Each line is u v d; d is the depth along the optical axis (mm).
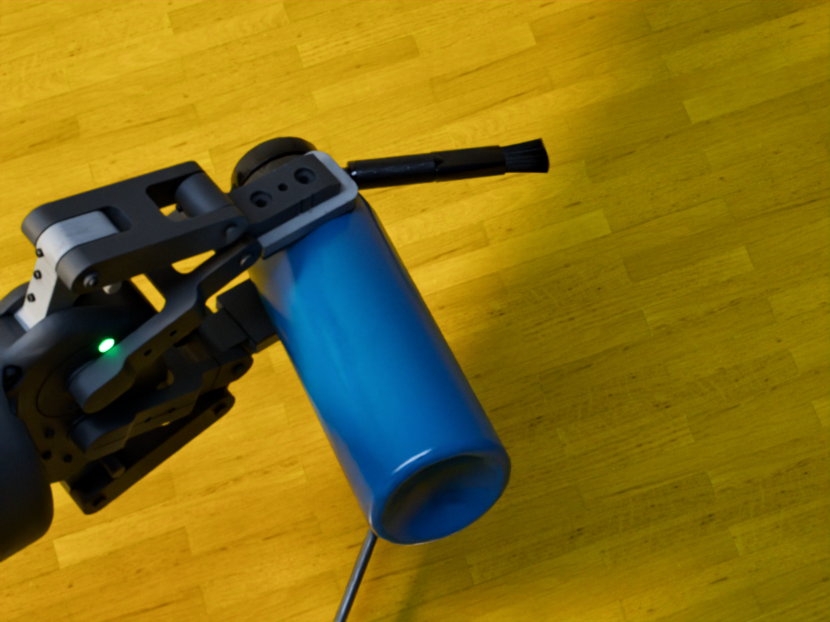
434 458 539
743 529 751
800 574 743
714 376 780
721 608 737
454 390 557
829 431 768
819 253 803
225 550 752
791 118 832
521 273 802
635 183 820
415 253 807
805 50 848
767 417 772
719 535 750
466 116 836
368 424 549
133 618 741
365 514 550
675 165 823
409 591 743
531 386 780
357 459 549
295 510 758
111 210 534
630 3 860
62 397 555
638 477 762
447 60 849
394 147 830
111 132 837
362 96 842
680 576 743
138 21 862
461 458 552
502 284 800
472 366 784
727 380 779
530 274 802
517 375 782
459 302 797
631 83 842
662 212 814
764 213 812
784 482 759
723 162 824
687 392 777
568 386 779
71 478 608
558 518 755
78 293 520
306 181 591
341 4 863
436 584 744
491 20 858
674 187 819
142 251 528
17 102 844
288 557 750
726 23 855
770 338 787
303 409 777
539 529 753
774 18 855
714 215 812
